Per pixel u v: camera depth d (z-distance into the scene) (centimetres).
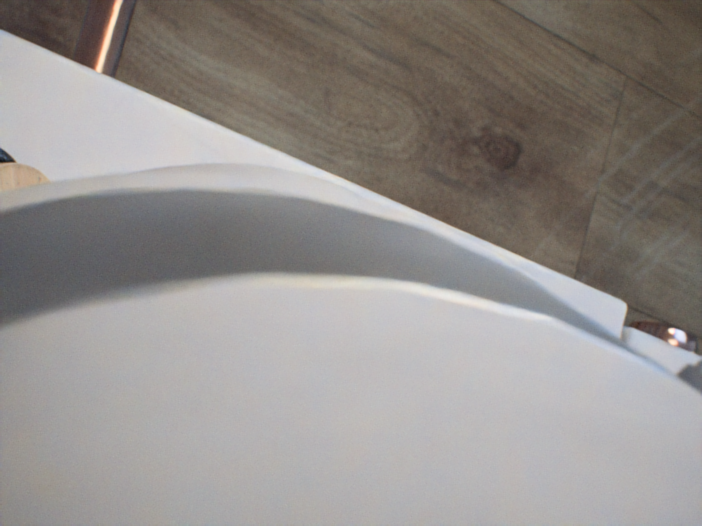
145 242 8.4
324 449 5.5
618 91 168.8
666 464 5.4
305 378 6.3
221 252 8.2
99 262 8.1
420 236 9.5
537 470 5.2
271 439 5.6
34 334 7.2
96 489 5.5
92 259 8.1
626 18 168.6
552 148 163.4
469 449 5.4
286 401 6.0
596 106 166.9
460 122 155.3
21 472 5.8
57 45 127.7
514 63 159.1
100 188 9.6
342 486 5.1
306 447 5.5
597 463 5.2
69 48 128.4
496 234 159.6
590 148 166.9
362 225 9.3
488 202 158.5
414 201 152.5
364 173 148.4
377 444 5.5
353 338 6.8
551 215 164.2
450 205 155.4
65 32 128.1
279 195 9.7
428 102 152.5
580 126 165.7
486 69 156.8
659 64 172.4
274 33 140.7
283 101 142.0
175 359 6.6
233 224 8.8
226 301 7.4
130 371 6.6
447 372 6.4
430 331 7.1
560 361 7.0
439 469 5.2
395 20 149.1
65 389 6.5
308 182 13.9
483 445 5.4
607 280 170.3
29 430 6.2
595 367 7.2
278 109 141.7
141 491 5.4
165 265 8.0
